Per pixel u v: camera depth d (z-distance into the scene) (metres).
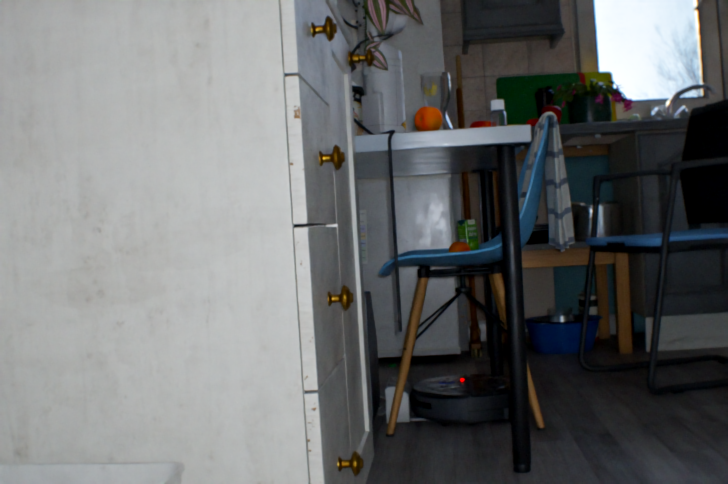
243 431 1.091
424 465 1.953
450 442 2.148
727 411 2.254
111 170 1.095
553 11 3.579
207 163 1.083
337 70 1.583
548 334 3.432
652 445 1.981
